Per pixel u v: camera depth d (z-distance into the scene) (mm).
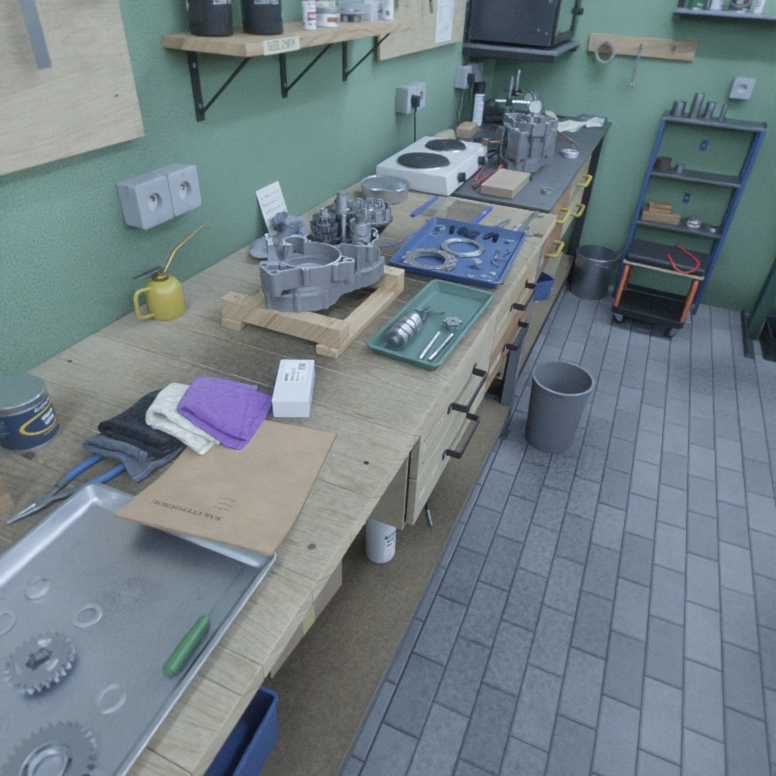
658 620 1725
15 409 856
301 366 1061
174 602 701
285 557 764
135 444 873
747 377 2804
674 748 1440
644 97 3002
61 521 782
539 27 2536
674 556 1919
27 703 600
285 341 1193
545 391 2140
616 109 3080
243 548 732
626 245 3254
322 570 750
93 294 1167
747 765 1417
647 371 2811
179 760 567
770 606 1781
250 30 1206
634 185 3234
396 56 2031
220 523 770
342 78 1803
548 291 2994
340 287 1226
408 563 1658
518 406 2541
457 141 2263
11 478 856
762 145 2906
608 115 3109
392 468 914
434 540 1728
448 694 1525
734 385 2746
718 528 2029
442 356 1127
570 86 3111
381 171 2024
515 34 2586
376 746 1416
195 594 711
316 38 1283
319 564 757
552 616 1721
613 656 1628
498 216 1848
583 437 2399
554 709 1505
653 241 3346
